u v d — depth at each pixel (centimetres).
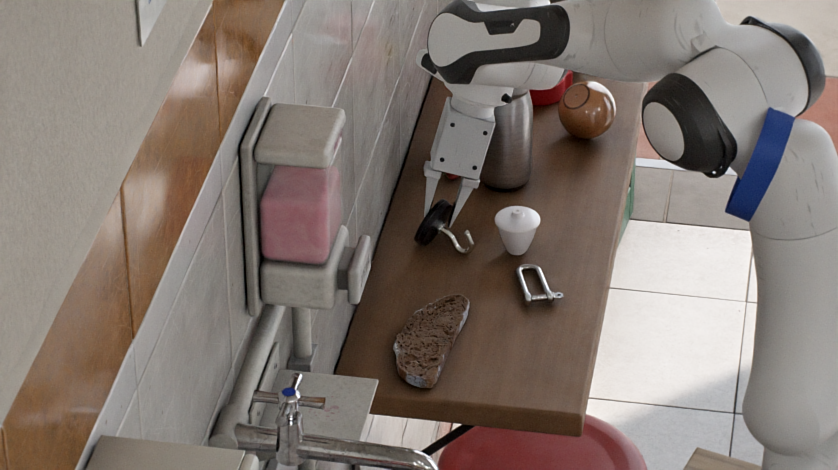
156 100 209.1
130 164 201.6
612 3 280.4
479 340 308.1
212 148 229.2
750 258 463.7
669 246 466.6
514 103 327.7
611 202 333.5
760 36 272.6
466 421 299.2
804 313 271.0
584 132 343.2
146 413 214.1
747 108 267.4
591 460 344.6
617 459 344.6
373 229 323.2
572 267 321.0
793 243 267.9
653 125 268.3
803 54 271.8
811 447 272.5
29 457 181.3
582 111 341.7
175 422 225.0
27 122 175.9
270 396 236.2
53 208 184.0
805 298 270.4
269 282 247.4
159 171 210.7
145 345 211.5
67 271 188.1
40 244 181.7
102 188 196.6
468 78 299.0
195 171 223.4
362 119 307.6
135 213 204.2
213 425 240.4
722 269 460.4
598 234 327.2
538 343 307.6
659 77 278.7
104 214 195.4
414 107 348.4
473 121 315.1
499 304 314.3
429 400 298.6
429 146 345.0
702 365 436.4
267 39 248.5
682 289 455.2
